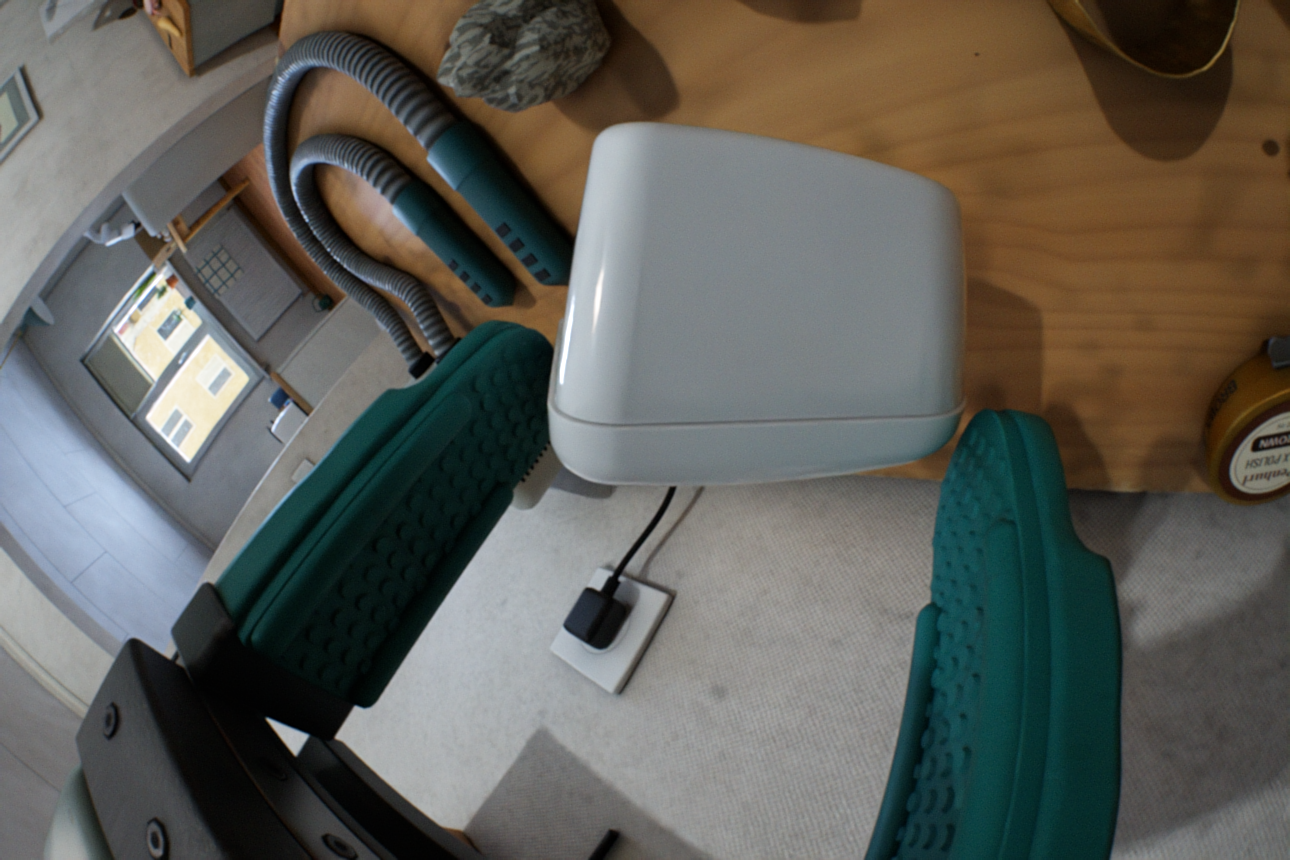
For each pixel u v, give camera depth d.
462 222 0.268
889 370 0.053
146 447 2.237
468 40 0.102
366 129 0.229
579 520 0.444
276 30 0.916
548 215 0.226
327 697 0.051
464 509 0.074
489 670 0.364
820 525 0.284
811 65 0.107
